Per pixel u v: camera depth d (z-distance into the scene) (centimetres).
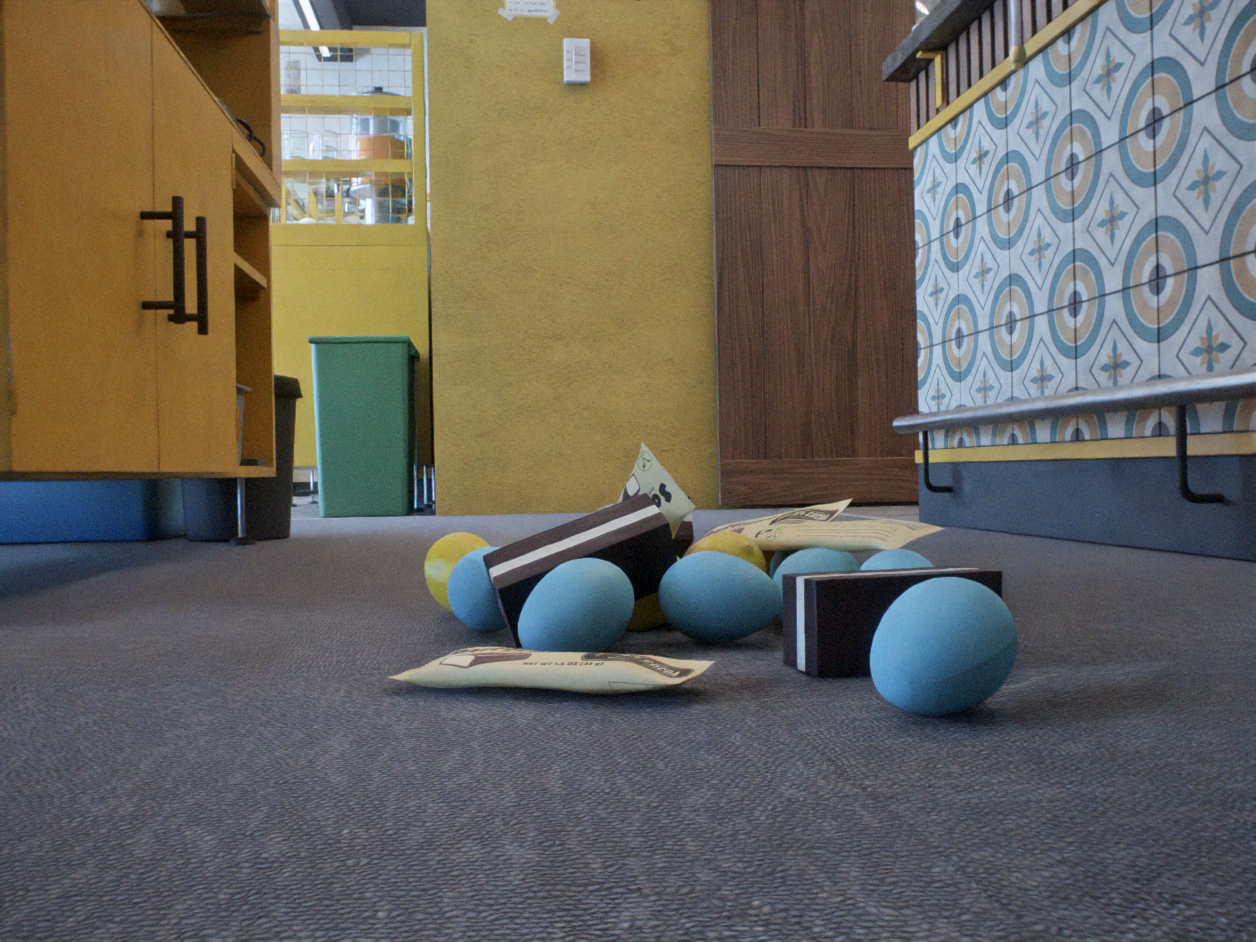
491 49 306.5
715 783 39.7
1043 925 26.8
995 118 181.1
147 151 118.2
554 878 30.6
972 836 33.4
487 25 306.4
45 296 90.5
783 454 311.7
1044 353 166.7
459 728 49.1
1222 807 35.6
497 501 307.0
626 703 53.7
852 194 313.9
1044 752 42.9
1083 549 143.1
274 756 44.7
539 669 54.2
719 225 309.4
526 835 34.4
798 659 60.4
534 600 65.9
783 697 54.4
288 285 334.2
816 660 58.3
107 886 30.5
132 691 59.0
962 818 35.1
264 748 46.0
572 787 39.5
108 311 105.4
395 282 338.0
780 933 26.7
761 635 74.8
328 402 305.3
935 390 208.6
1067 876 30.0
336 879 30.8
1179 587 97.9
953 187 198.4
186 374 131.9
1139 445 140.9
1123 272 145.2
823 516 89.3
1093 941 25.8
